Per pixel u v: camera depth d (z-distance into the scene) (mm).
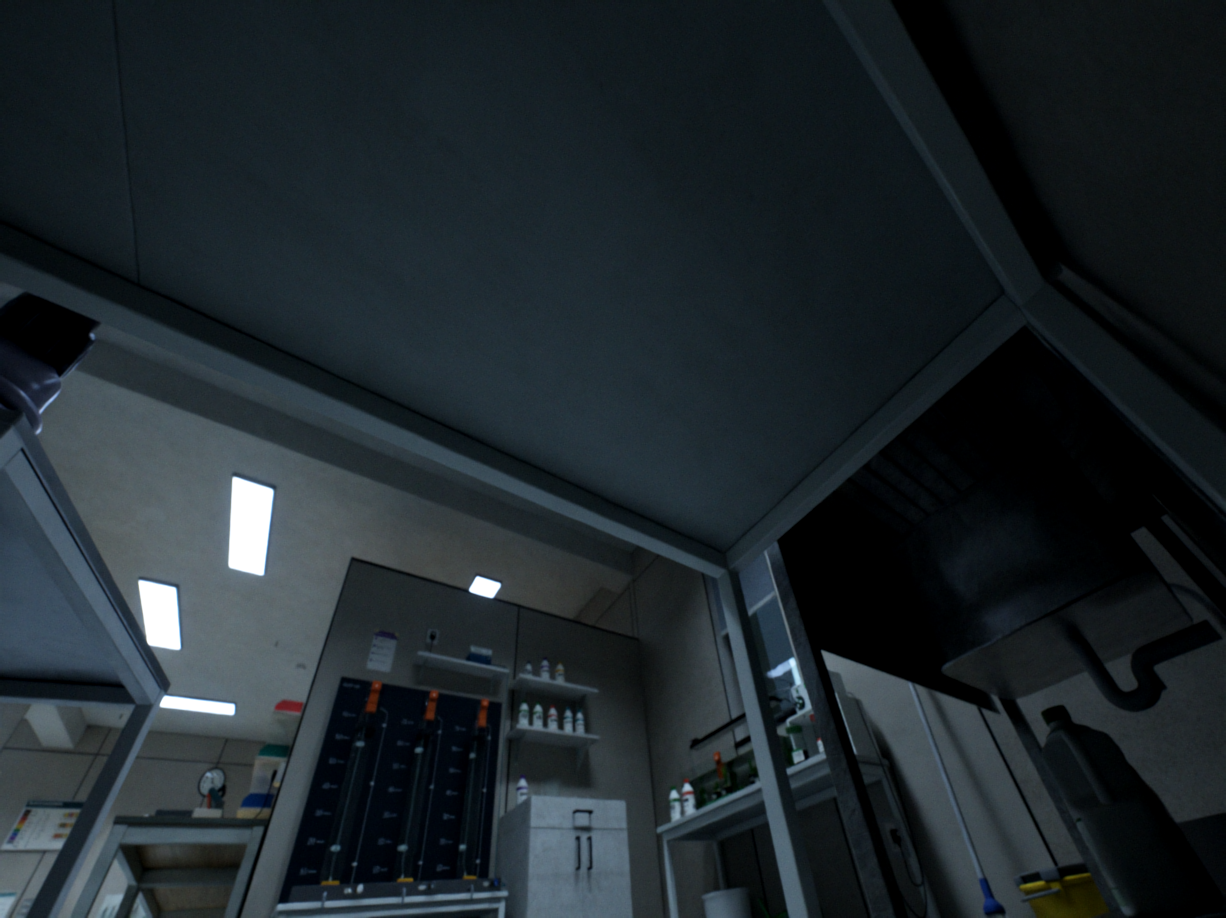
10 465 439
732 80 423
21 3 345
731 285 554
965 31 392
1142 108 276
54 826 5440
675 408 669
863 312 598
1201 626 958
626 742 3643
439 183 451
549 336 572
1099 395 567
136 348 2826
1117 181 353
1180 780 1476
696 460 744
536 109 421
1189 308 394
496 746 2977
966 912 1831
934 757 2059
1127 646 1173
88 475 3406
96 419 3112
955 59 432
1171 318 436
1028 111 395
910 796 2099
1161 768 1515
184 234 456
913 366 666
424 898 2156
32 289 440
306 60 383
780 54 414
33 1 345
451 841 2573
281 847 2186
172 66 376
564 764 3242
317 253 480
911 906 1988
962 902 1849
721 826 2765
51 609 614
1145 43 241
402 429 595
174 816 2116
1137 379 466
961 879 1871
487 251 498
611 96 421
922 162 487
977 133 474
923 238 542
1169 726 1523
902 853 1891
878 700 2327
